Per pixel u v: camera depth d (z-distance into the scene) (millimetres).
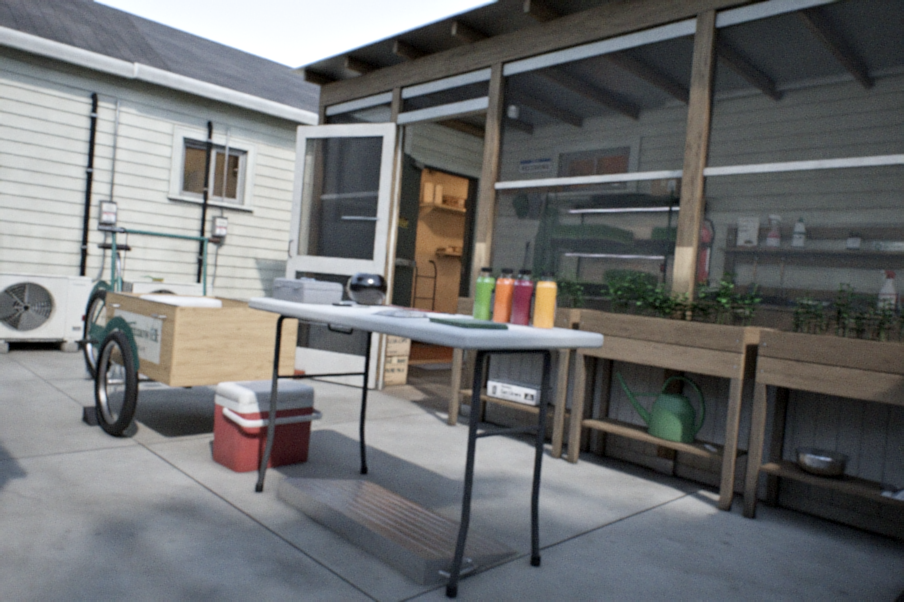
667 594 1902
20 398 3675
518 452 3410
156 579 1734
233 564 1859
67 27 6076
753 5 3061
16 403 3550
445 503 2525
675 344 2928
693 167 3209
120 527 2046
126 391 2927
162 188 6377
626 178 3516
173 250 6503
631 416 3422
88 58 5629
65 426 3169
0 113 5422
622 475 3137
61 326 5457
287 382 2984
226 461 2735
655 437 3040
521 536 2254
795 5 2928
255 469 2729
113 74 6001
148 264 6341
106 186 6028
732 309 3001
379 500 2415
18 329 5238
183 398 4044
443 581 1864
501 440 3645
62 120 5736
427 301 9004
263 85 8188
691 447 2893
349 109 5388
